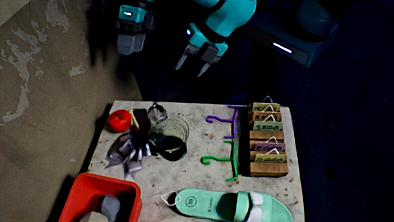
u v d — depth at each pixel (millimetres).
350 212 1063
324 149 1342
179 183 523
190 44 481
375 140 1334
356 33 2182
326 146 1355
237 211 410
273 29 802
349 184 1170
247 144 578
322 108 1556
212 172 535
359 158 1268
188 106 675
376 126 1405
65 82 528
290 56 786
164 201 496
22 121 392
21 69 383
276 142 534
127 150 559
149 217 473
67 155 541
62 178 516
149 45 2211
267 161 502
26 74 398
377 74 1746
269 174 495
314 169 1264
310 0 688
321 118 1500
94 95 672
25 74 395
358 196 1113
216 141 591
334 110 1534
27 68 399
